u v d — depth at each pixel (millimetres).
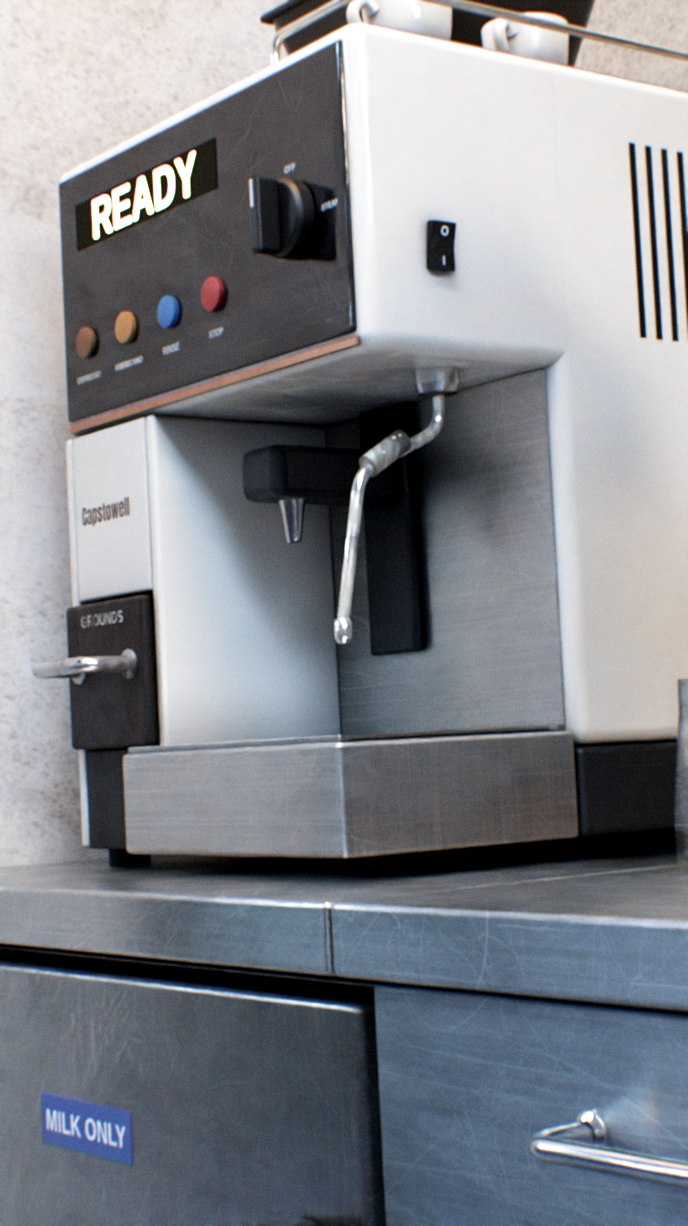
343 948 1088
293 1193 1165
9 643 1686
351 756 1265
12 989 1438
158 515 1508
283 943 1132
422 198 1336
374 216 1311
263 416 1550
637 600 1423
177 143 1476
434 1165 1067
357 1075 1118
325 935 1102
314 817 1280
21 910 1378
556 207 1407
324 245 1333
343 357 1337
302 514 1477
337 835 1261
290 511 1473
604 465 1415
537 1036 1003
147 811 1441
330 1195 1137
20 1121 1429
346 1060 1125
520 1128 1013
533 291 1388
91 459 1583
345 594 1331
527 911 976
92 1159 1349
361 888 1192
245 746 1350
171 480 1517
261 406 1505
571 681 1388
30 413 1715
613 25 1852
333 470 1473
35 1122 1412
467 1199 1046
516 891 1107
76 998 1365
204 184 1447
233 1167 1215
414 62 1341
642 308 1449
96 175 1569
